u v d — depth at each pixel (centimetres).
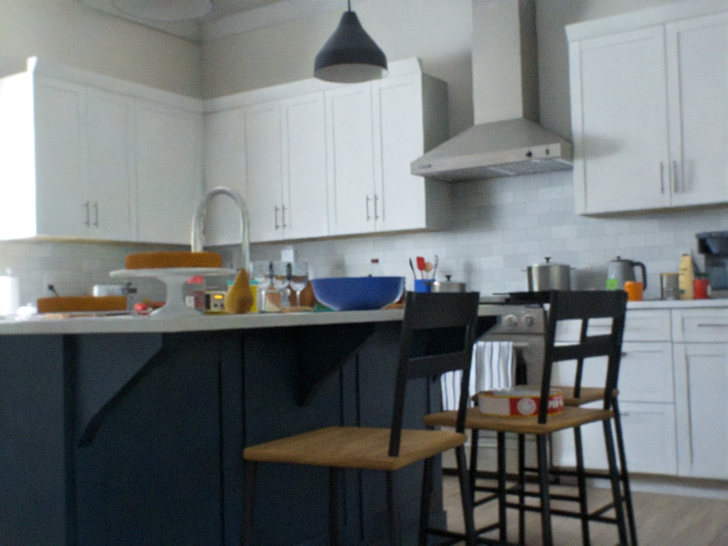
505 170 505.2
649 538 348.9
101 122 545.0
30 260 536.1
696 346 412.1
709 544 338.7
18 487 215.9
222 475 250.3
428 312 184.4
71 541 207.7
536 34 518.3
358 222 548.2
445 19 554.0
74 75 526.0
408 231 547.4
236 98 598.7
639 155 454.4
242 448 258.4
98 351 204.9
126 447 222.4
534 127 482.0
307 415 285.1
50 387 210.0
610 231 494.4
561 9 512.8
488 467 465.5
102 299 228.8
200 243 295.3
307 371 279.7
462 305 200.2
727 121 431.7
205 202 294.0
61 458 207.5
